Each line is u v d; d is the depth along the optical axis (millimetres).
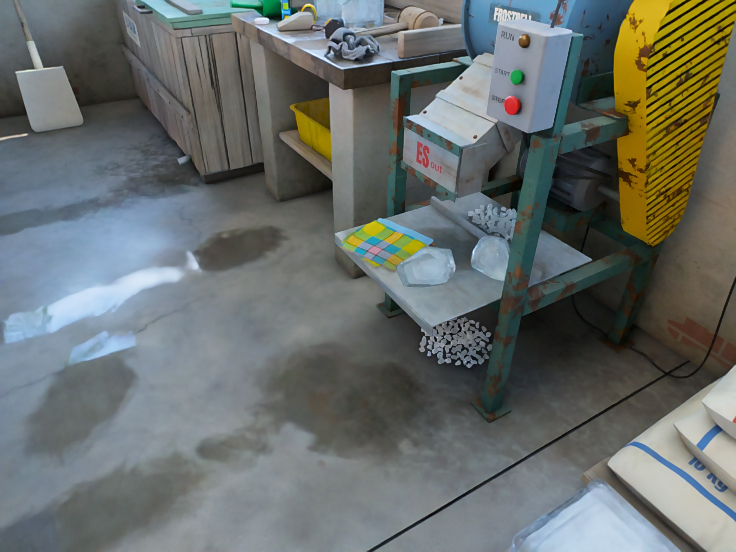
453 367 1606
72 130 3157
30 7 3120
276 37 1797
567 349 1672
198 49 2222
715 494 1074
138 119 3313
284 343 1687
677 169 1316
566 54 920
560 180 1467
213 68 2308
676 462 1133
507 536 1187
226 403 1490
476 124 1174
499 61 981
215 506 1241
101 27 3348
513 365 1614
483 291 1290
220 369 1595
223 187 2565
